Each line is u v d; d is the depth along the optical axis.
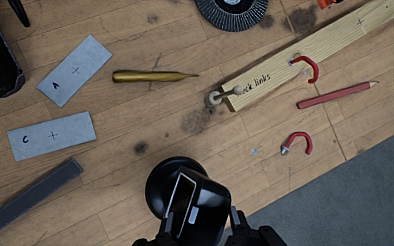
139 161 0.390
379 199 1.569
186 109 0.409
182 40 0.411
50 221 0.361
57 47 0.371
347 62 0.478
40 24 0.367
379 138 0.487
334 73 0.471
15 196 0.353
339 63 0.474
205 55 0.419
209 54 0.420
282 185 0.440
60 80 0.367
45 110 0.364
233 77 0.428
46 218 0.360
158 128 0.398
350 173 1.533
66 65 0.370
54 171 0.349
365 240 1.536
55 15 0.372
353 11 0.461
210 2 0.411
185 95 0.409
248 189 0.426
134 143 0.389
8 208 0.336
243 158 0.427
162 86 0.402
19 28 0.361
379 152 1.583
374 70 0.491
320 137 0.460
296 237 1.440
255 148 0.432
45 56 0.367
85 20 0.381
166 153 0.399
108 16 0.388
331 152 0.463
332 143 0.465
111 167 0.381
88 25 0.381
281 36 0.450
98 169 0.377
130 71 0.382
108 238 0.376
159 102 0.400
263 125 0.437
